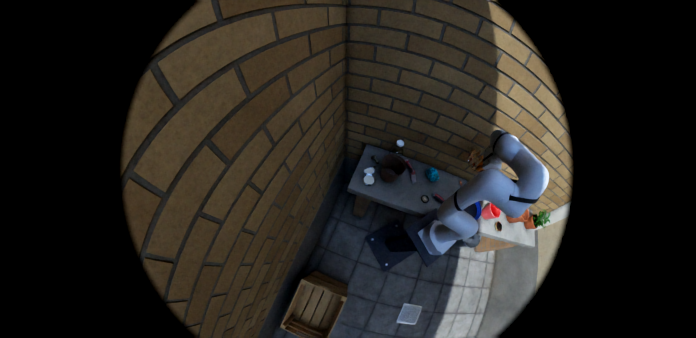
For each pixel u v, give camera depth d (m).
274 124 0.328
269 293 0.543
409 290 0.983
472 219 0.369
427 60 0.414
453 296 0.888
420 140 0.748
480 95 0.406
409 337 0.719
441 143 0.697
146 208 0.084
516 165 0.235
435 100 0.532
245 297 0.350
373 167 0.841
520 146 0.238
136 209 0.067
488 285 0.863
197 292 0.161
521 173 0.208
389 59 0.474
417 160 0.887
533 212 0.646
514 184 0.215
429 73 0.454
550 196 0.443
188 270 0.150
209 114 0.163
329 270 1.101
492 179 0.238
